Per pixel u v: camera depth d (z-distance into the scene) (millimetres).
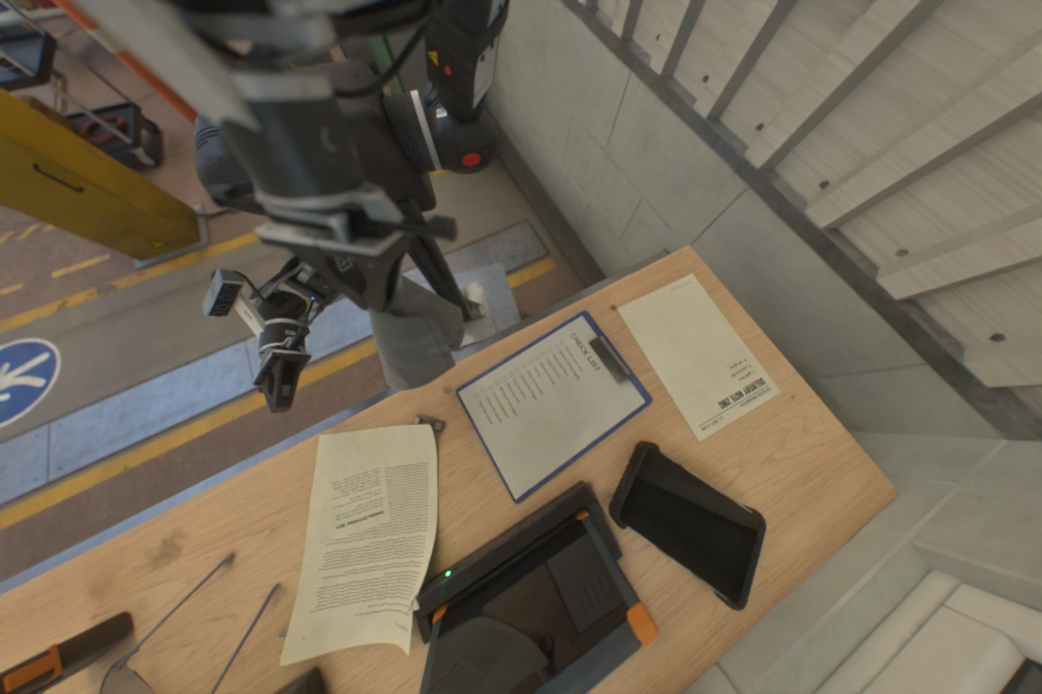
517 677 245
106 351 1412
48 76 1384
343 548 405
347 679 358
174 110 2013
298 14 105
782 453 472
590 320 539
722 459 465
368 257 164
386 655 367
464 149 377
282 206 153
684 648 381
